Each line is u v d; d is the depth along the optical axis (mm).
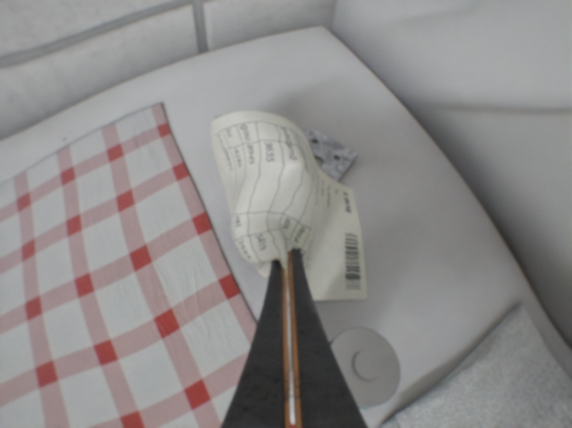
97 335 162
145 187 206
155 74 261
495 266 197
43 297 167
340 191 204
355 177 221
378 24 262
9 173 209
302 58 277
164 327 168
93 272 178
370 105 254
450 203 217
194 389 154
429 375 165
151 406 147
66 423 137
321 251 184
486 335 175
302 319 86
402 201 215
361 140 236
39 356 151
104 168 211
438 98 243
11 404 139
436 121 258
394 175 224
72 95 249
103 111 240
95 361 155
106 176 209
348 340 117
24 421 136
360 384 106
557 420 144
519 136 181
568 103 141
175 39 263
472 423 142
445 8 186
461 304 185
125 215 196
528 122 170
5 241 181
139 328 166
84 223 192
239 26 283
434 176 226
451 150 256
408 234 204
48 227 188
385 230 205
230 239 196
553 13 132
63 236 187
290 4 283
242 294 181
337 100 254
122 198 202
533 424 143
